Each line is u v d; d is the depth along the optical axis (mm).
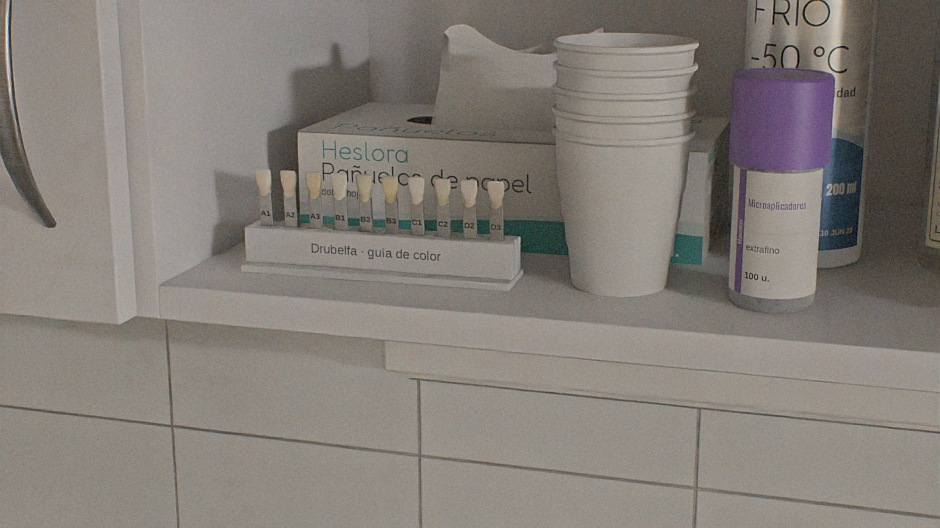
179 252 713
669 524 974
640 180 649
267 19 791
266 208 717
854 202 716
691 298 669
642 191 651
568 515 995
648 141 642
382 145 763
